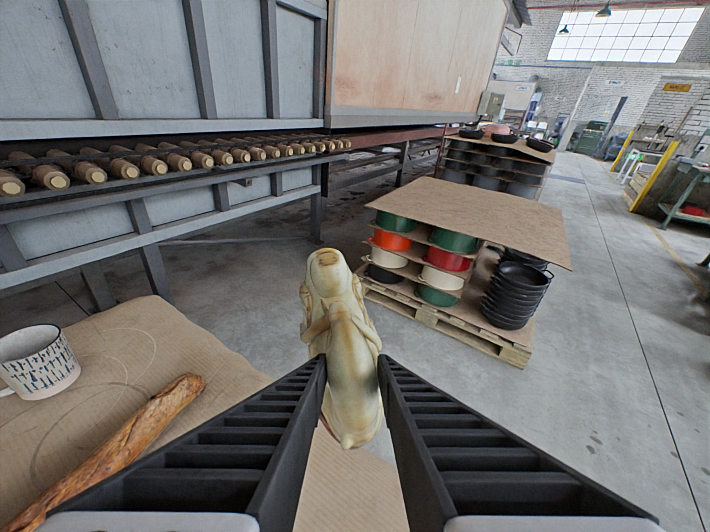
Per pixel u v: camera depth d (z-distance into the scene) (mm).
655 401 1512
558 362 1690
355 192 4474
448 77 3903
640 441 1313
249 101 1726
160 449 63
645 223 4253
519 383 1533
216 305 1851
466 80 4578
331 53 1986
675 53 11732
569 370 1644
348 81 2226
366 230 3107
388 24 2396
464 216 1740
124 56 1190
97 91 1114
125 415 472
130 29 1177
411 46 2823
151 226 1452
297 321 1791
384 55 2501
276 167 1638
